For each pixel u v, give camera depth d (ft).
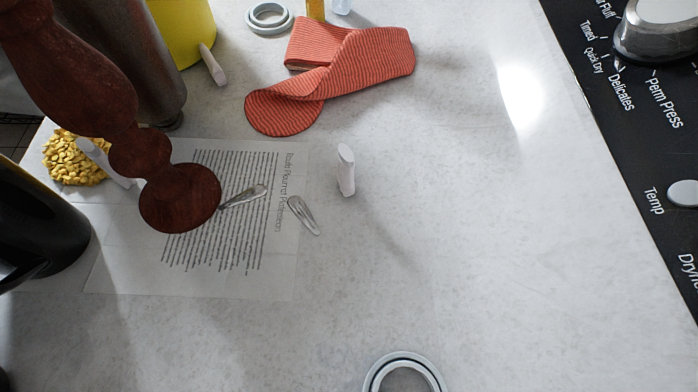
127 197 1.027
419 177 1.079
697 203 0.689
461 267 0.928
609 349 0.706
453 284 0.910
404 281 0.920
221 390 0.790
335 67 1.162
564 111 0.931
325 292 0.903
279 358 0.825
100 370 0.807
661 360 0.649
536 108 0.994
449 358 0.828
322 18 1.412
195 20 1.207
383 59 1.240
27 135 5.114
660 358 0.651
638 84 0.846
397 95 1.250
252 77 1.282
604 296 0.739
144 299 0.886
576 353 0.740
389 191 1.054
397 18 1.468
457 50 1.269
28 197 0.750
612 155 0.815
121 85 0.638
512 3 1.186
